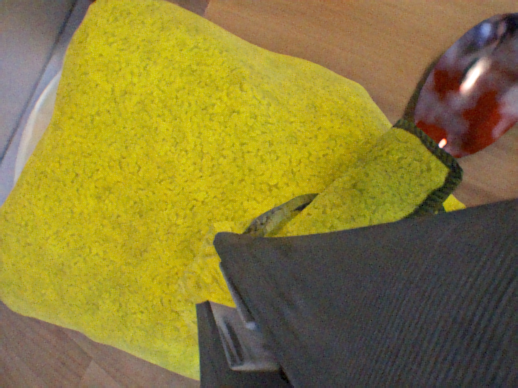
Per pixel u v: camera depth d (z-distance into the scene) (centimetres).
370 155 8.0
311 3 17.5
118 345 9.4
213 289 5.7
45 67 107.4
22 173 9.3
